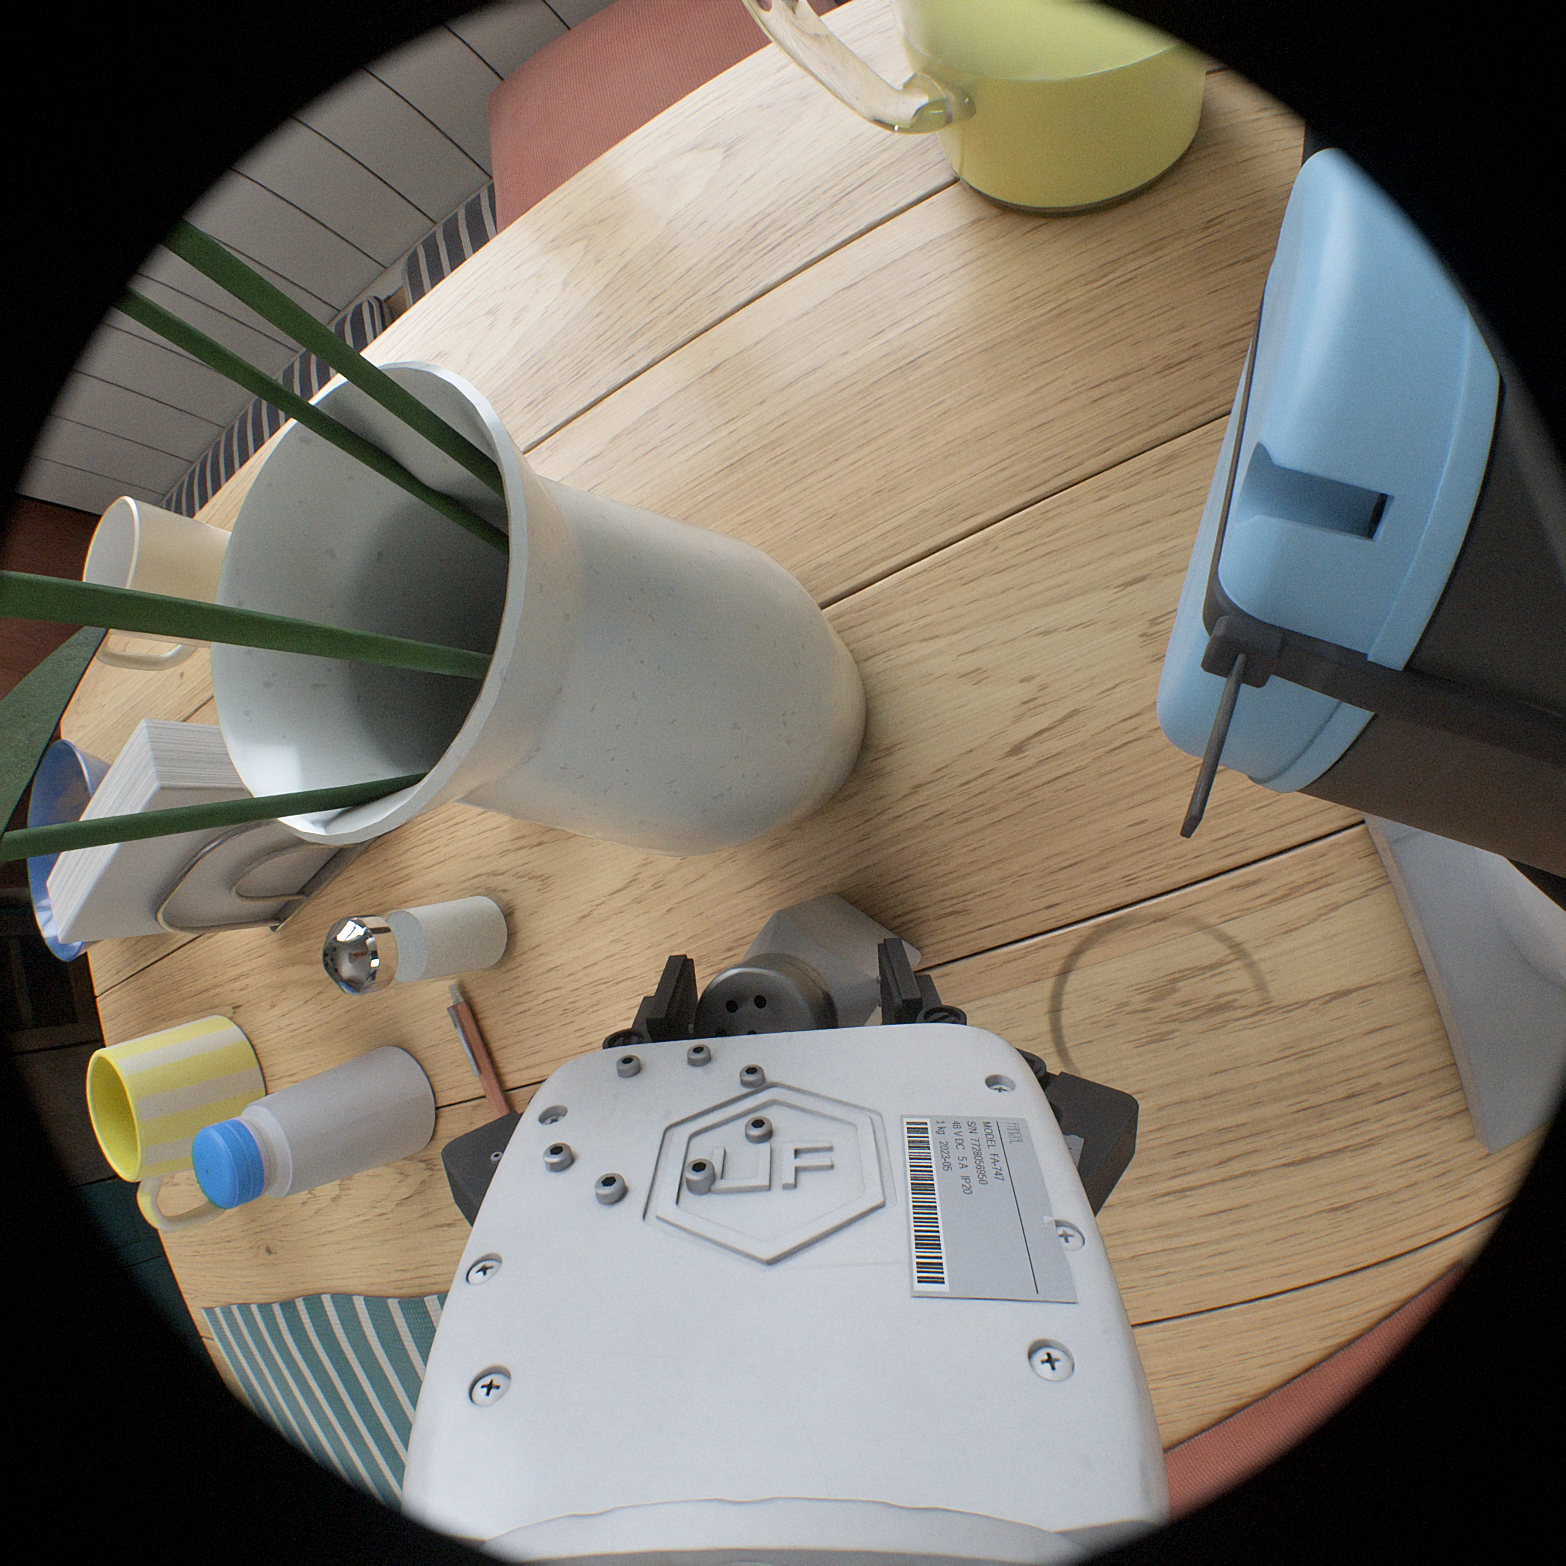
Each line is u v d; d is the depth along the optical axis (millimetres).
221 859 338
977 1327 80
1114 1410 70
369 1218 391
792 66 319
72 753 454
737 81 330
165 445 966
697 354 329
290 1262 422
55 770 465
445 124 714
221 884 357
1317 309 60
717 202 330
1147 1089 248
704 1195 106
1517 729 62
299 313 87
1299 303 63
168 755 279
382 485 151
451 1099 367
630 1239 98
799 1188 106
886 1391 73
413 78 639
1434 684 65
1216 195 247
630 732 158
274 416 863
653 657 156
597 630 142
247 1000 439
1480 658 62
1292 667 72
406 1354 375
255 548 145
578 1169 114
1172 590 252
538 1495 63
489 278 384
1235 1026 239
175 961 476
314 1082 333
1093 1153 135
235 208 686
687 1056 140
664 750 170
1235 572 73
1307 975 231
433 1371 80
